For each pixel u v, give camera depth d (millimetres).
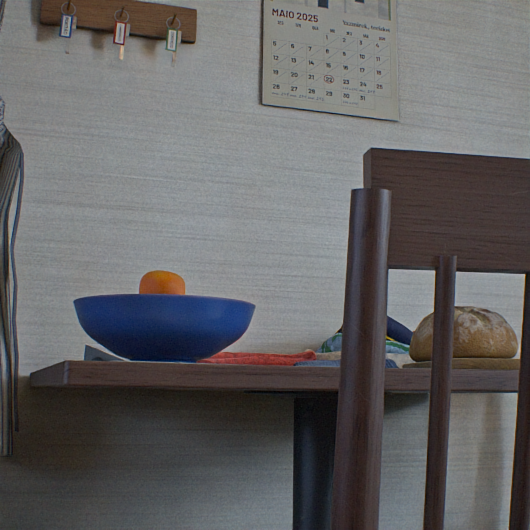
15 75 1545
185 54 1658
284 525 1591
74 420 1496
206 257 1615
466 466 1730
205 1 1687
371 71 1778
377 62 1786
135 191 1588
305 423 1228
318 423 1223
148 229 1587
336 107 1738
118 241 1565
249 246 1646
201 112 1652
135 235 1577
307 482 1214
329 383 899
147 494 1518
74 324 1519
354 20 1783
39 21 1573
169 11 1643
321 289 1681
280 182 1685
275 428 1612
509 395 1786
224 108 1668
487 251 548
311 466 1216
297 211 1688
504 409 1777
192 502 1542
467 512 1717
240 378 868
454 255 544
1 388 1356
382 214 532
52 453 1476
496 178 557
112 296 1013
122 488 1506
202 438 1565
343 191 1726
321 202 1707
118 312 1013
